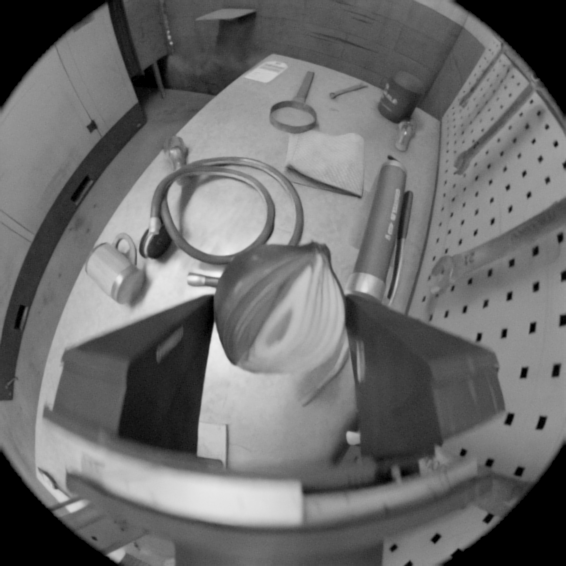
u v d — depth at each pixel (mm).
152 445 56
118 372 50
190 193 457
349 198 474
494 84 239
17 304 997
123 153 1468
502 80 220
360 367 107
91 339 62
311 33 901
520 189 186
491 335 185
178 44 1159
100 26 511
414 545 94
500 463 90
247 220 449
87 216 1333
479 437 132
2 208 671
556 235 119
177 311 100
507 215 210
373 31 744
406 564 82
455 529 75
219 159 457
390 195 418
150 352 64
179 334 87
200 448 336
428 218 478
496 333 178
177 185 460
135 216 440
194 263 424
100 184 1396
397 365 71
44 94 557
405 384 64
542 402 85
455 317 263
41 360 1071
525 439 81
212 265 425
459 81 491
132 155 1464
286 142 501
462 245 306
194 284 400
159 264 420
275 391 381
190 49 1203
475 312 227
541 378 98
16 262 920
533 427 80
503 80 200
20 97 390
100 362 51
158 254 411
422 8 447
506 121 173
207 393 373
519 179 189
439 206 436
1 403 873
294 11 773
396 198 417
